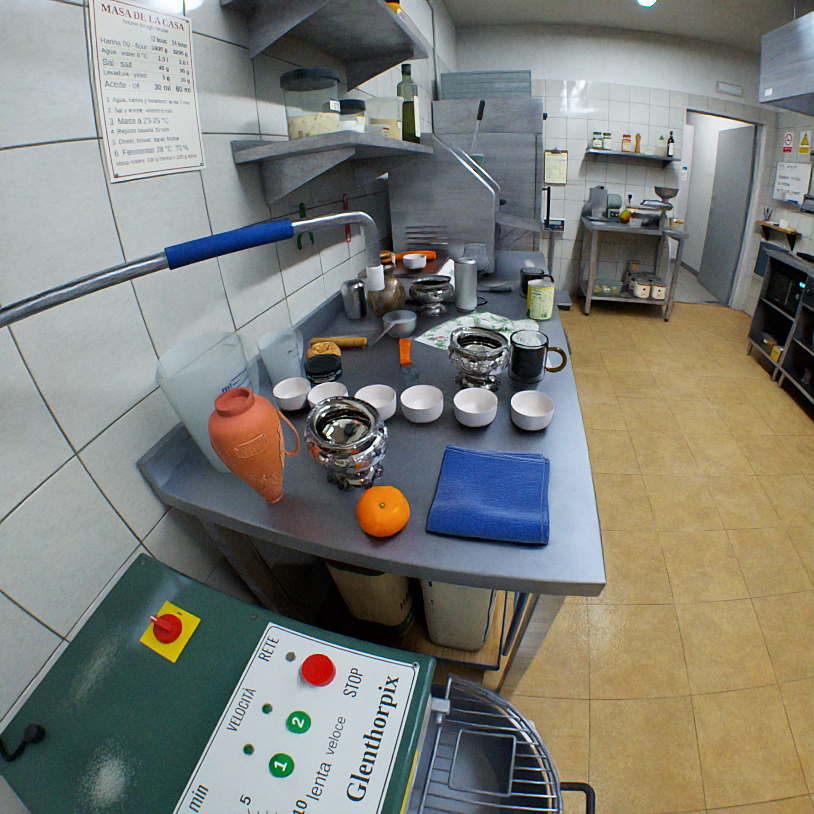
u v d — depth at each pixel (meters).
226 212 0.643
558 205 3.380
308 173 0.708
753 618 0.863
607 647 0.914
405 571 0.417
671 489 1.465
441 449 0.585
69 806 0.132
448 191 1.279
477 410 0.664
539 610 0.460
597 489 1.527
